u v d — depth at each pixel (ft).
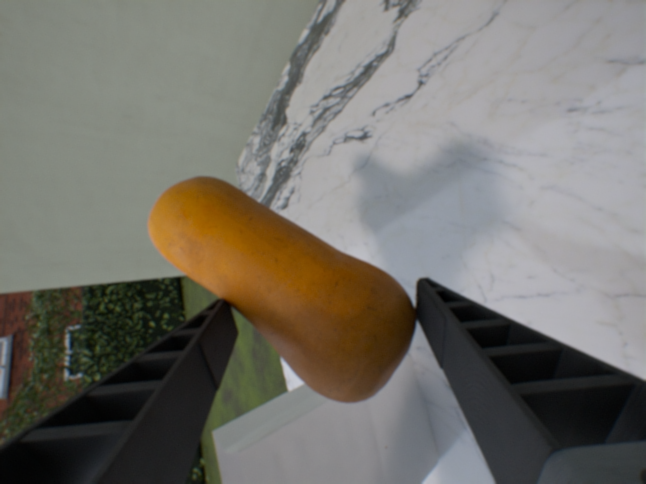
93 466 0.202
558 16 0.889
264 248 0.334
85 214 3.616
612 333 0.810
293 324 0.304
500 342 0.258
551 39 0.904
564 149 0.885
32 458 0.196
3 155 2.524
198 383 0.269
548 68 0.912
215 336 0.308
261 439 0.796
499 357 0.216
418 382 1.319
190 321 0.311
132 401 0.226
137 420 0.192
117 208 3.706
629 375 0.184
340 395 0.298
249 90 2.696
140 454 0.187
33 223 3.467
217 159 3.440
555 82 0.899
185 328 0.304
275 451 0.803
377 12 1.468
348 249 1.684
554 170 0.906
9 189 2.886
